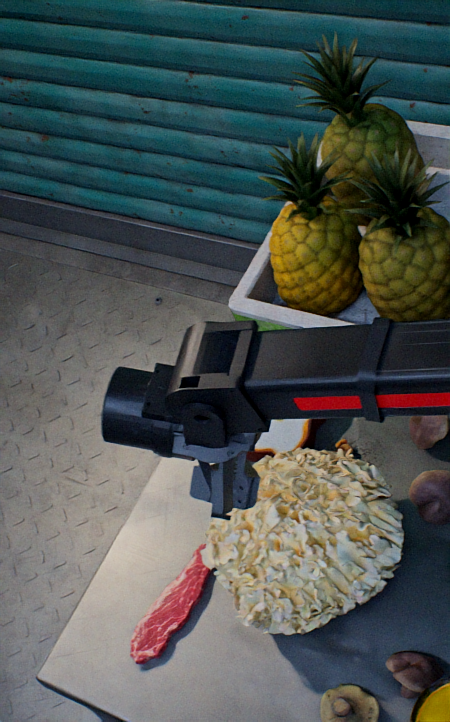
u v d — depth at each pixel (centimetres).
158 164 212.2
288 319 124.9
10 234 259.3
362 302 130.6
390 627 108.7
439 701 88.7
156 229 232.1
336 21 159.7
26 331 242.3
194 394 77.8
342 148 126.5
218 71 181.1
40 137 225.5
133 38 184.7
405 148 126.9
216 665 111.7
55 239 252.6
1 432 231.1
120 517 211.4
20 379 236.3
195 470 98.5
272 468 112.1
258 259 131.4
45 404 230.7
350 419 123.8
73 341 236.4
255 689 109.1
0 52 206.8
